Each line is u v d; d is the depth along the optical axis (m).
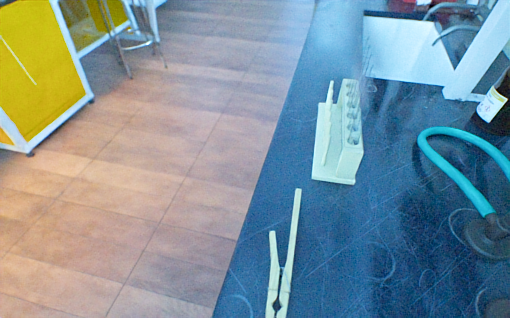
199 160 1.581
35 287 1.104
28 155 1.577
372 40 1.030
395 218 0.393
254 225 0.385
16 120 1.448
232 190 1.436
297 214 0.383
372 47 1.048
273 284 0.319
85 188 1.442
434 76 0.834
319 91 0.614
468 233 0.365
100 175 1.503
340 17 0.914
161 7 3.281
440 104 0.582
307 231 0.379
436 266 0.346
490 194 0.422
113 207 1.363
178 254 1.199
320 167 0.446
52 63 1.549
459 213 0.399
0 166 1.546
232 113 1.881
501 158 0.428
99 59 2.399
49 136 1.718
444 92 0.605
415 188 0.430
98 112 1.886
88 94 1.890
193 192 1.426
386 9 0.966
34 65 1.449
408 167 0.460
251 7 3.288
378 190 0.427
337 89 0.620
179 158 1.592
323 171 0.440
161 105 1.942
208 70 2.275
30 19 1.354
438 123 0.539
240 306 0.314
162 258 1.186
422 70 0.945
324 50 0.750
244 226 0.385
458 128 0.528
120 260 1.180
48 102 1.604
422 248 0.362
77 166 1.547
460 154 0.481
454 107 0.574
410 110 0.567
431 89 0.621
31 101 1.497
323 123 0.522
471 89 0.565
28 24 1.352
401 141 0.503
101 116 1.856
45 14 1.420
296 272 0.341
